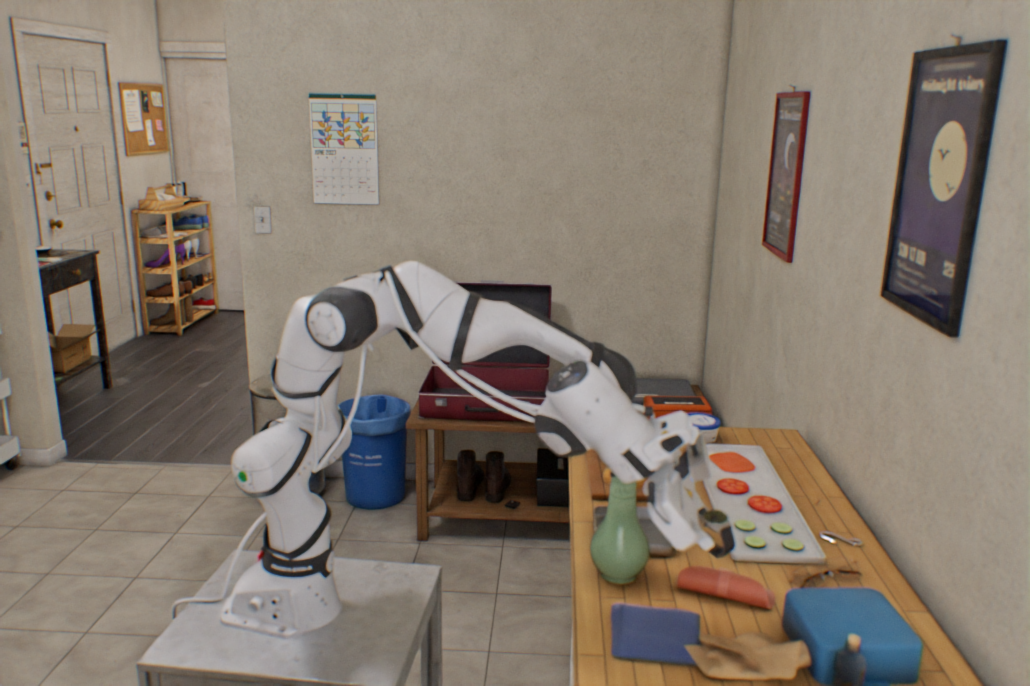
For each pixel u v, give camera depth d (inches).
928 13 60.07
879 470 66.46
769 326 101.73
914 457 60.15
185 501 144.20
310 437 58.52
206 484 150.70
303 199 141.28
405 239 142.24
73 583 119.35
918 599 56.18
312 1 132.67
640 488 70.50
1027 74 47.06
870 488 68.21
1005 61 49.44
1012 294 47.92
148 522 136.85
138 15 237.54
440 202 140.24
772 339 100.15
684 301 142.67
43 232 195.74
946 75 56.38
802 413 87.29
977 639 50.63
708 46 131.48
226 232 266.72
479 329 49.92
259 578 61.19
